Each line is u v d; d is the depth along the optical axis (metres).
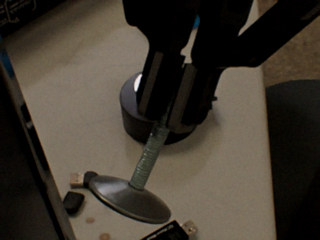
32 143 0.336
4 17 0.795
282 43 0.358
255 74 0.759
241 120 0.713
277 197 1.044
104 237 0.624
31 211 0.335
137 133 0.693
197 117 0.373
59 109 0.742
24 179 0.328
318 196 1.027
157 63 0.376
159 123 0.388
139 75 0.720
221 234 0.618
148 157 0.393
